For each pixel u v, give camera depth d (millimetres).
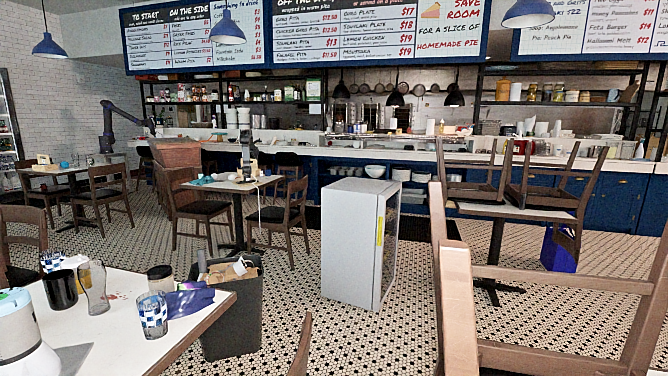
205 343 1545
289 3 3797
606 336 1809
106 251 2890
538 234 3518
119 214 4013
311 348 1709
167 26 4312
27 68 4632
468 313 275
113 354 699
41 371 589
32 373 580
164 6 4242
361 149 4174
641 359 558
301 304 2122
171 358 716
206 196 4887
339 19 3672
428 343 1758
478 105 4000
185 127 5506
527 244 3222
